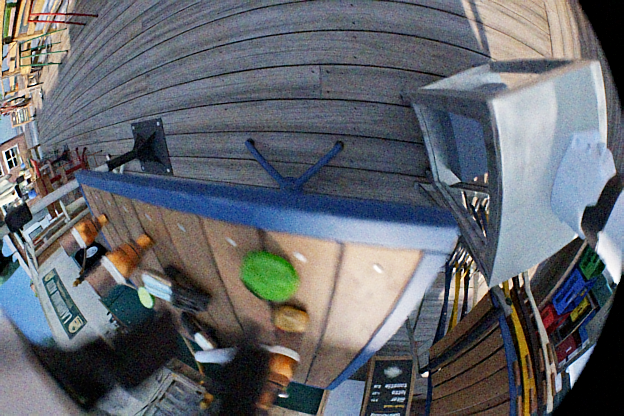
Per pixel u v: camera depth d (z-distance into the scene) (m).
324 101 0.766
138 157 1.157
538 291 0.513
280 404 1.348
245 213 0.174
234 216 0.181
